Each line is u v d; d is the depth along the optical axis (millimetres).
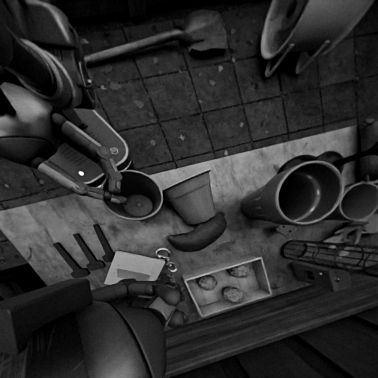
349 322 324
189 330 383
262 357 288
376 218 363
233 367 296
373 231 377
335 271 320
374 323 295
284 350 290
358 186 282
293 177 260
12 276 453
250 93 1007
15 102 117
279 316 351
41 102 127
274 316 355
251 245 375
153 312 80
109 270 319
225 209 342
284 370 257
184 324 409
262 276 366
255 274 394
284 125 1089
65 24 243
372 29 1011
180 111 977
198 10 820
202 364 295
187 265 365
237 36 919
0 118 115
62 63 245
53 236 305
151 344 52
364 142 332
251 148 1099
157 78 915
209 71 944
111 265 315
